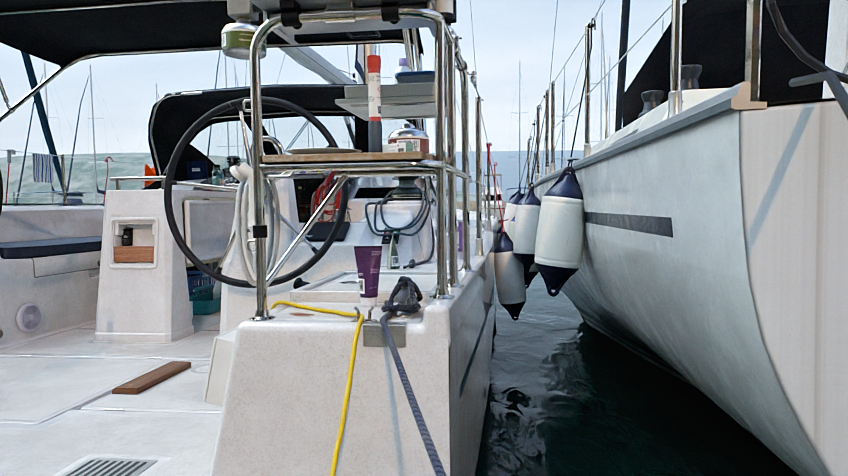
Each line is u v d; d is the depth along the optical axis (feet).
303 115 8.605
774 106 3.424
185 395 7.256
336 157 4.592
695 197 4.184
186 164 19.078
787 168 3.409
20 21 13.017
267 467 4.664
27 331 10.498
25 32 13.497
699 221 4.145
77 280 11.738
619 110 41.484
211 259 11.419
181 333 10.450
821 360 3.438
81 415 6.641
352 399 4.536
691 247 4.366
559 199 8.840
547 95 14.013
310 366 4.570
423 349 4.436
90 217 14.969
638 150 5.638
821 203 3.394
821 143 3.378
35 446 5.814
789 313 3.448
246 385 4.654
